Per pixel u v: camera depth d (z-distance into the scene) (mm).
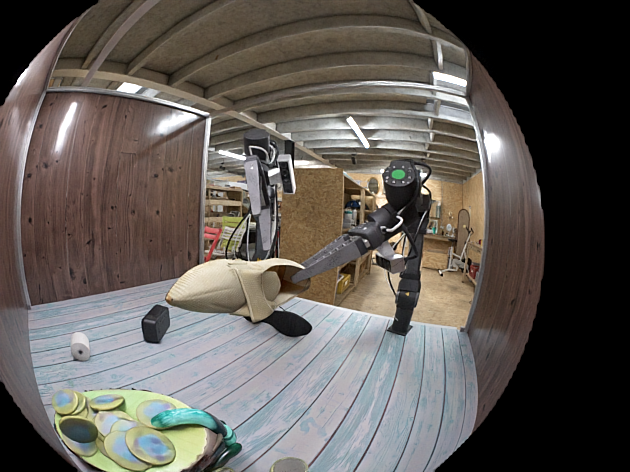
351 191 3574
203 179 1261
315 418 345
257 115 3552
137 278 1030
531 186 115
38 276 612
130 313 746
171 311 813
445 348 489
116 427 154
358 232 353
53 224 665
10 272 328
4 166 212
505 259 311
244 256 3161
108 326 623
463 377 319
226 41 1546
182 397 392
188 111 1111
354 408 357
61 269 710
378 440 247
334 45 1459
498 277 350
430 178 5652
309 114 3045
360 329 711
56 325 524
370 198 4077
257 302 296
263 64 2005
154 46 1326
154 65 1818
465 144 2455
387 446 222
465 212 3968
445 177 5255
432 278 3738
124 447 130
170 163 1097
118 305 793
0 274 217
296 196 2357
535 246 120
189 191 1220
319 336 683
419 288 615
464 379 308
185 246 1246
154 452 142
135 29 1050
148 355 523
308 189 2275
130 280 999
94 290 847
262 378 483
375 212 364
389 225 345
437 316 2110
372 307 2606
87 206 789
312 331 717
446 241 5538
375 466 181
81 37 741
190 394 406
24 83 108
